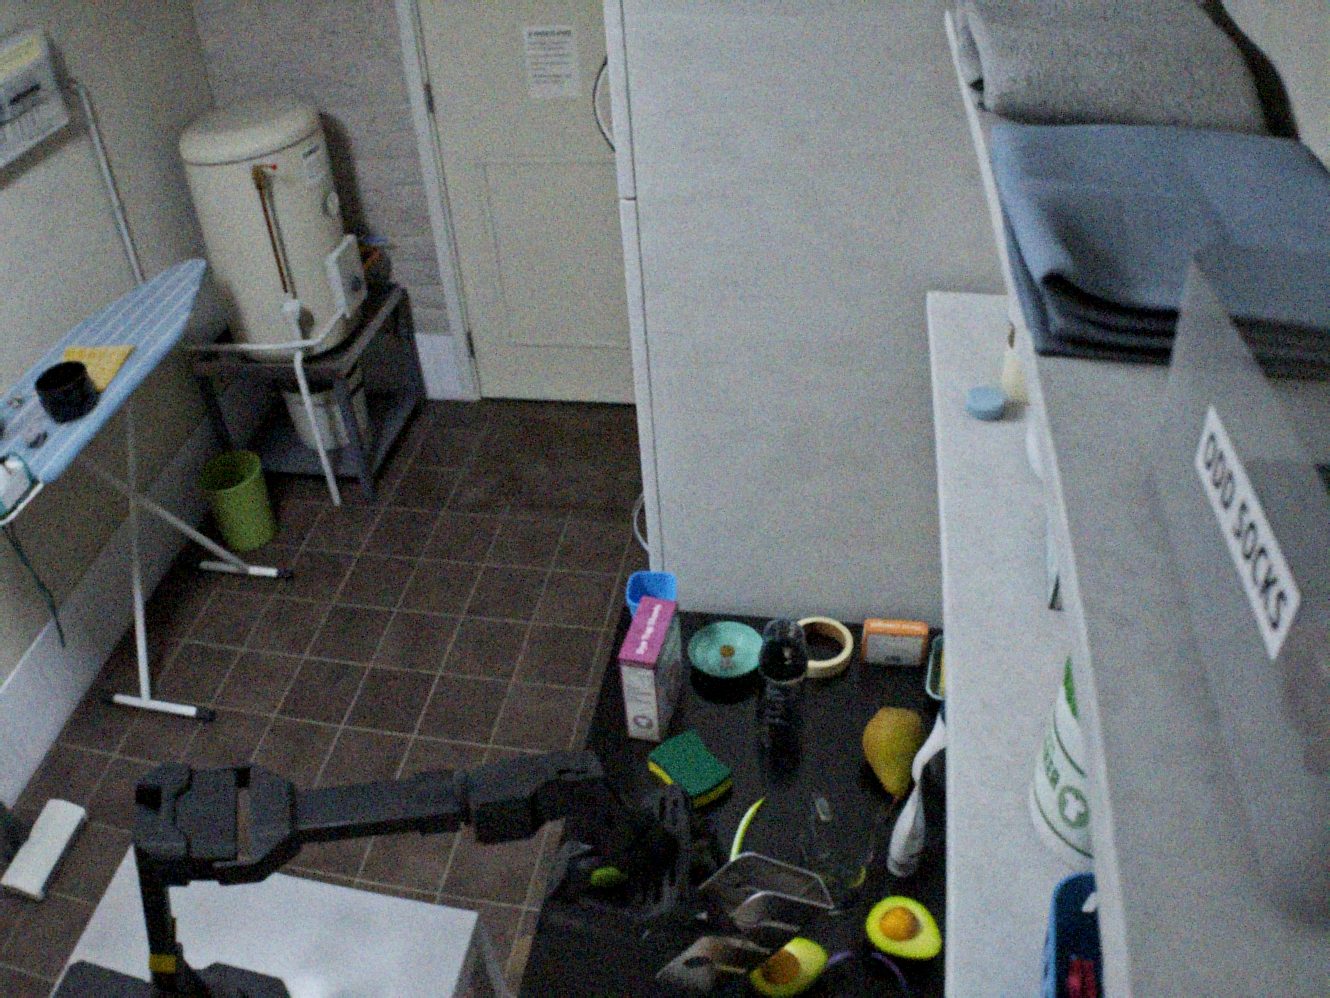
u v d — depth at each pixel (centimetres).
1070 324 46.2
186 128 293.7
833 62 104.1
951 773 66.6
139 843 74.9
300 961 111.5
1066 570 37.2
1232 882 26.2
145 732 253.6
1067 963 55.0
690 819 96.0
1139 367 45.9
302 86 299.4
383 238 319.8
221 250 280.9
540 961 111.3
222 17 288.4
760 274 120.7
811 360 126.5
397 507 319.0
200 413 316.5
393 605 286.3
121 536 278.9
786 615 153.0
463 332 343.9
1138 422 42.7
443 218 319.0
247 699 261.6
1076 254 47.2
